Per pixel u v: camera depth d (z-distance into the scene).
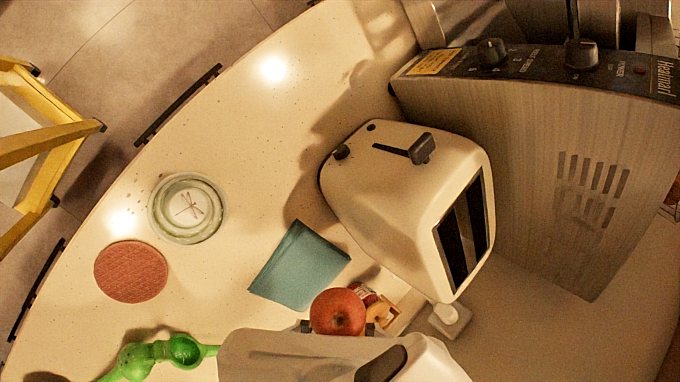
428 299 0.573
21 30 0.453
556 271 0.368
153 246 0.283
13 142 0.251
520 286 0.521
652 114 0.116
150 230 0.275
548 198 0.282
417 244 0.253
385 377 0.102
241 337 0.206
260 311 0.414
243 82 0.276
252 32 0.956
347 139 0.366
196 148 0.275
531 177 0.283
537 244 0.367
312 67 0.313
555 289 0.468
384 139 0.321
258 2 0.912
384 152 0.304
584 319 0.394
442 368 0.102
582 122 0.178
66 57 0.602
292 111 0.323
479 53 0.247
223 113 0.277
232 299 0.375
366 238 0.365
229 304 0.375
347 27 0.315
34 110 0.472
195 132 0.268
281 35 0.276
